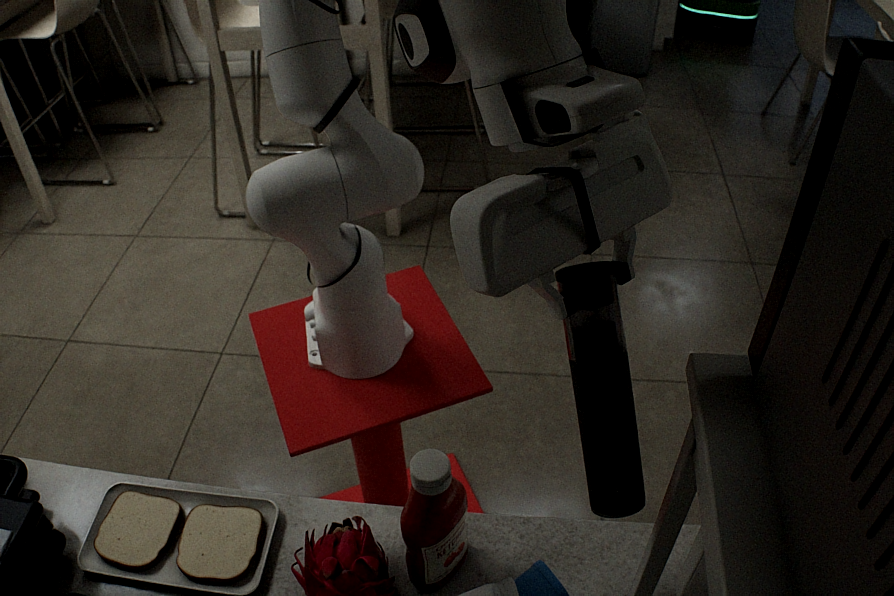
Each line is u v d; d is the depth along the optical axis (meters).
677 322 2.349
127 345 2.374
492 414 2.105
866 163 0.345
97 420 2.133
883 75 0.331
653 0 3.409
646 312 2.391
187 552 0.831
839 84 0.380
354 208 0.995
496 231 0.523
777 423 0.464
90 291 2.593
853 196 0.361
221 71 2.382
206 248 2.751
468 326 2.378
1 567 0.717
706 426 0.520
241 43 2.308
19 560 0.740
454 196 2.931
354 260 1.055
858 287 0.350
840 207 0.378
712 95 3.543
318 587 0.735
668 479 1.907
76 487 0.919
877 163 0.333
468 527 0.865
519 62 0.498
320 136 3.348
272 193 0.952
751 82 3.657
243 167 2.646
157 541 0.842
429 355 1.229
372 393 1.172
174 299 2.538
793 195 2.869
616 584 0.798
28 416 2.148
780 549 0.441
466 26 0.504
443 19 0.533
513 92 0.496
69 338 2.409
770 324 0.495
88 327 2.447
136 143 3.417
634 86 0.482
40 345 2.388
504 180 0.554
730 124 3.316
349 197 0.980
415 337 1.262
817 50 2.754
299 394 1.176
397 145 0.999
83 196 3.088
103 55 3.698
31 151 3.450
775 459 0.461
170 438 2.077
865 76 0.344
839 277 0.377
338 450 2.031
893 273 0.312
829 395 0.379
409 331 1.260
